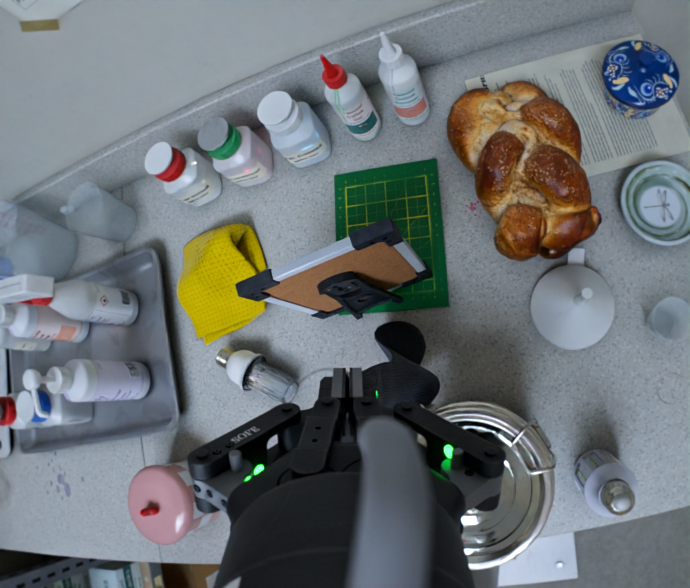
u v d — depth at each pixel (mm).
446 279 531
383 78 490
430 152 564
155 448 625
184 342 635
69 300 552
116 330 677
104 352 679
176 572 1223
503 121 495
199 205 658
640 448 437
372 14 498
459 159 526
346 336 561
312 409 220
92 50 456
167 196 688
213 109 589
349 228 580
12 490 718
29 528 692
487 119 499
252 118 627
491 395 497
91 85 508
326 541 101
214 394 607
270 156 627
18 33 399
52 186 668
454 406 376
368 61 555
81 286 570
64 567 808
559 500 455
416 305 538
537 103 463
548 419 474
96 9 404
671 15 538
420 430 195
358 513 110
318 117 591
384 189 573
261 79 555
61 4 382
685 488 413
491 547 336
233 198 646
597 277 465
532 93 490
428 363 525
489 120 498
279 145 558
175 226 673
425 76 583
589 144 502
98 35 438
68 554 654
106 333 683
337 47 527
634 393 448
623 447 443
